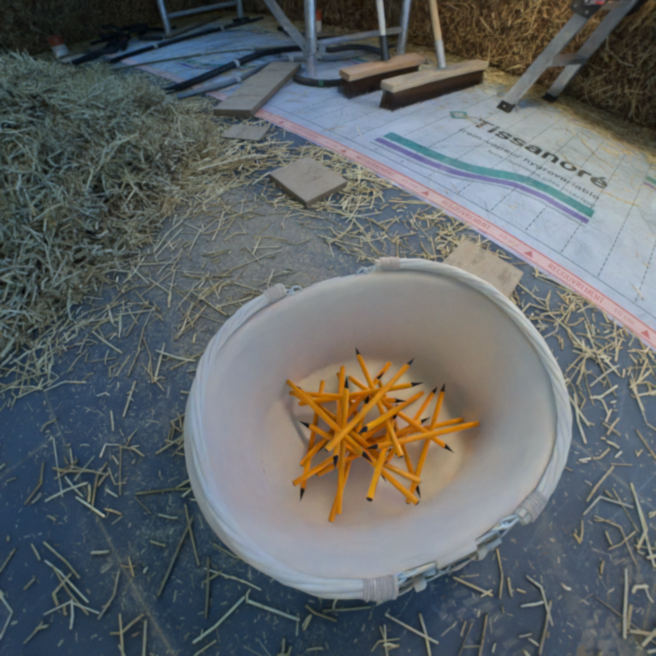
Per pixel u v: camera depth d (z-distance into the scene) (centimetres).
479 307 41.8
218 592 36.4
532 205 80.3
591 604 33.6
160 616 34.5
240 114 111.0
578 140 106.7
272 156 93.4
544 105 126.1
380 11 106.8
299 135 101.8
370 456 39.4
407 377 51.0
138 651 32.2
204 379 33.9
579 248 71.4
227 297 62.8
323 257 69.4
